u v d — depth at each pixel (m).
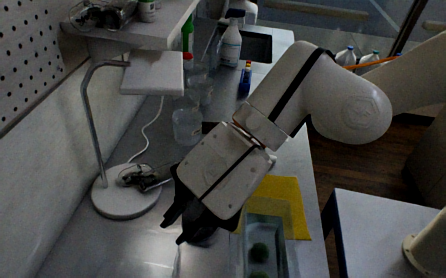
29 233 0.545
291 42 1.645
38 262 0.588
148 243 0.660
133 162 0.841
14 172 0.481
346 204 0.850
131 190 0.736
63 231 0.663
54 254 0.622
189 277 0.613
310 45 0.357
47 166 0.566
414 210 0.858
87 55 0.659
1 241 0.479
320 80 0.346
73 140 0.643
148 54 0.584
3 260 0.492
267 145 0.370
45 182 0.568
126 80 0.502
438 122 1.919
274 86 0.363
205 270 0.627
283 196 0.796
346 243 0.753
